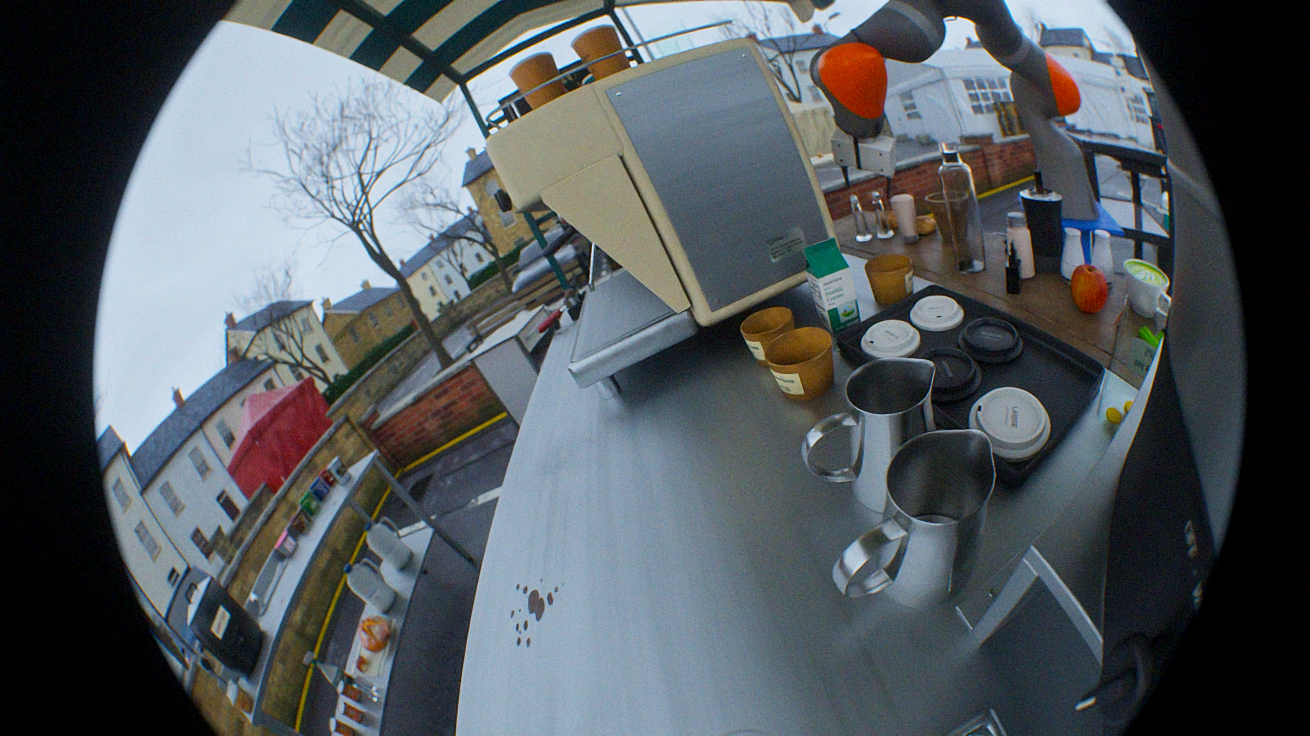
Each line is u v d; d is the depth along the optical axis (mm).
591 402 703
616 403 657
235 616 367
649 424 558
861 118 509
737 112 470
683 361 681
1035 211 348
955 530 147
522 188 480
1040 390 258
